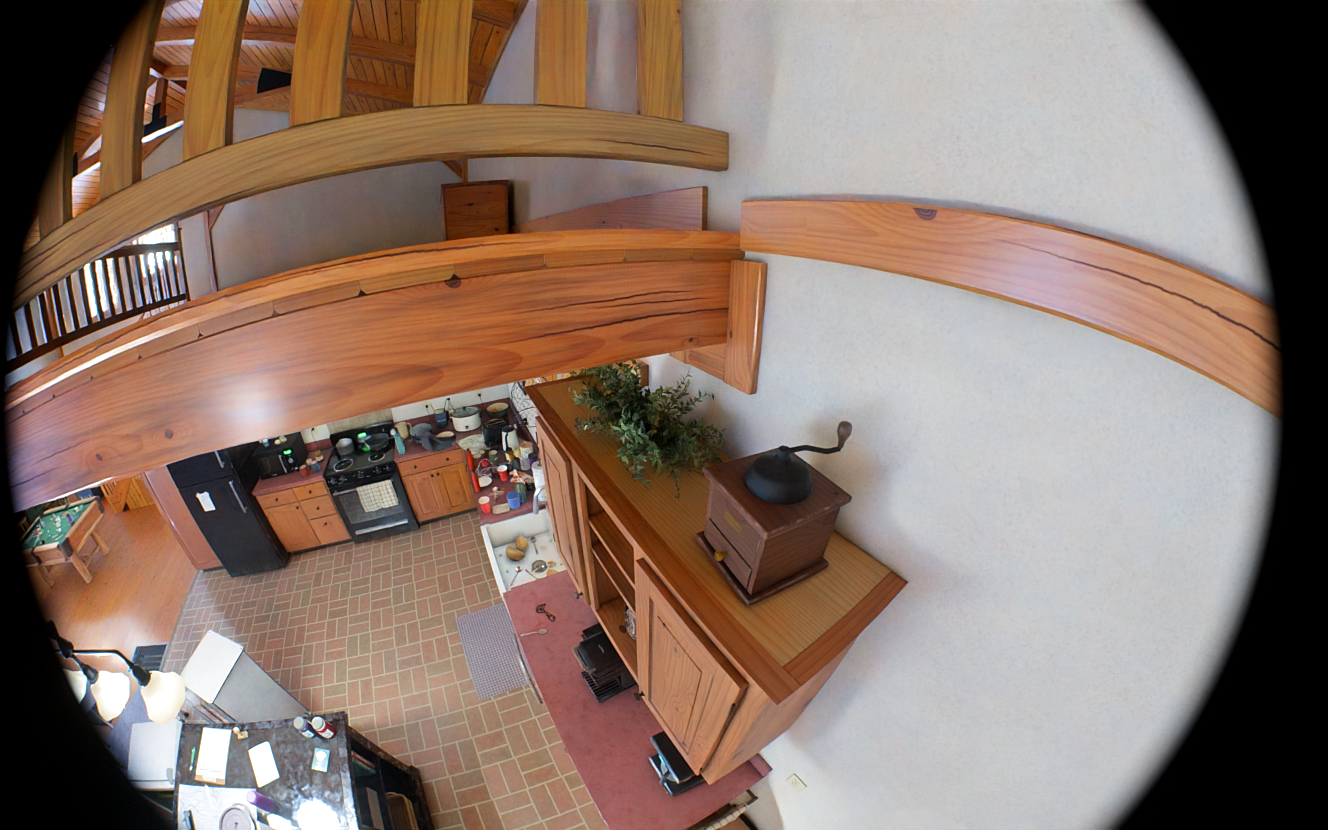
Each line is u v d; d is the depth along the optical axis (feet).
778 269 2.262
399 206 15.474
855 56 1.316
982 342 1.278
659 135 2.059
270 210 11.827
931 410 1.570
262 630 6.501
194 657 3.109
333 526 9.837
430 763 4.926
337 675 6.196
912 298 1.546
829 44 1.399
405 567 9.994
